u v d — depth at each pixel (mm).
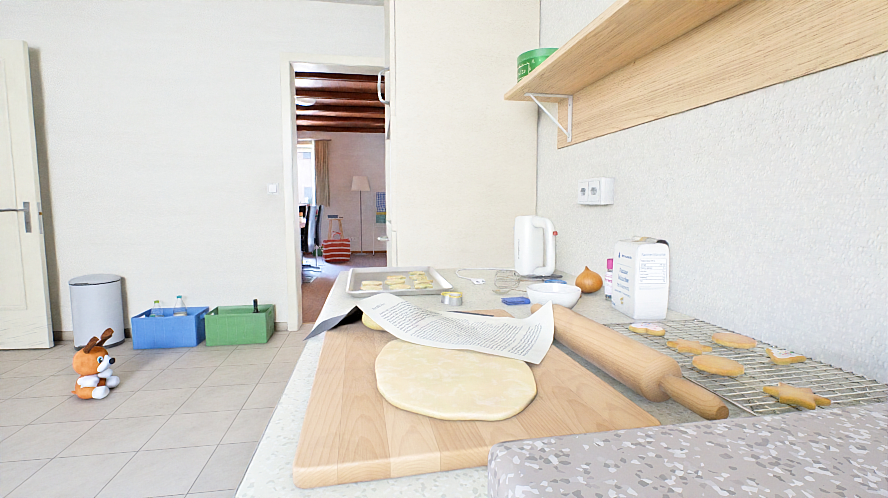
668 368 472
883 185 546
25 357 2675
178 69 2979
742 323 761
